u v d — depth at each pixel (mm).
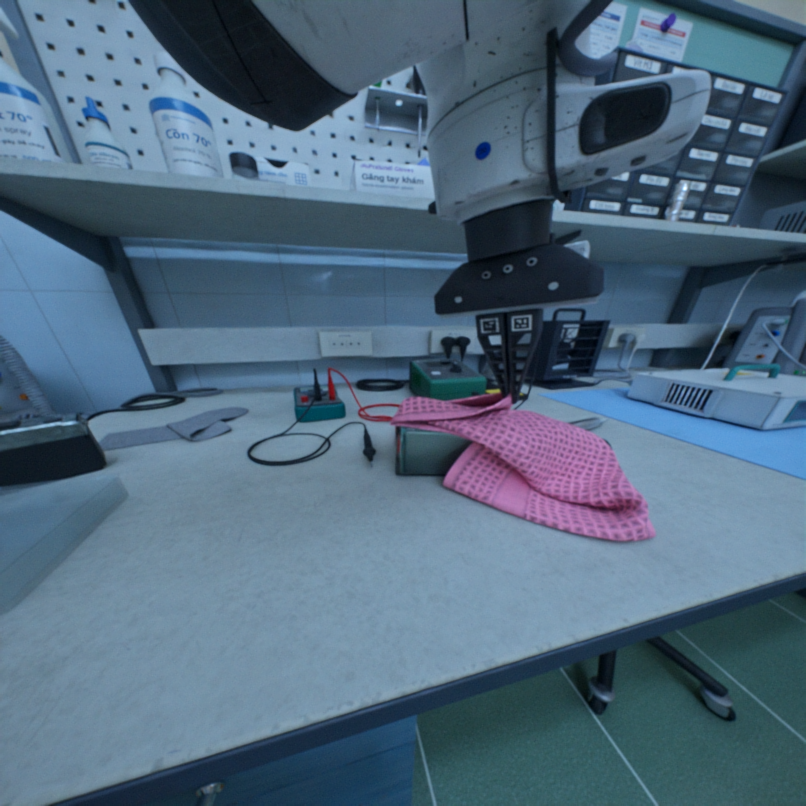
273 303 690
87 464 316
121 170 334
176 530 230
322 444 383
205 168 404
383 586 179
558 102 126
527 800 527
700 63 647
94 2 449
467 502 263
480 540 216
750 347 812
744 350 824
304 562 198
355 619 159
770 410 405
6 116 334
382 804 364
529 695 675
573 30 105
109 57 475
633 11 580
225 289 655
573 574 187
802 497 266
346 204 402
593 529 216
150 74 470
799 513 244
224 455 362
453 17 95
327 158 569
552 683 697
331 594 174
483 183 152
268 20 91
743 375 547
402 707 129
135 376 690
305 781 266
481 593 174
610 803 523
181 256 610
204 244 611
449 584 180
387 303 752
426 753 585
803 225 745
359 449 376
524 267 188
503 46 120
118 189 353
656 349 1044
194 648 145
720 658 746
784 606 881
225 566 195
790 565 192
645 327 890
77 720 119
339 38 97
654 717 636
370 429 448
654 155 144
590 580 182
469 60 125
